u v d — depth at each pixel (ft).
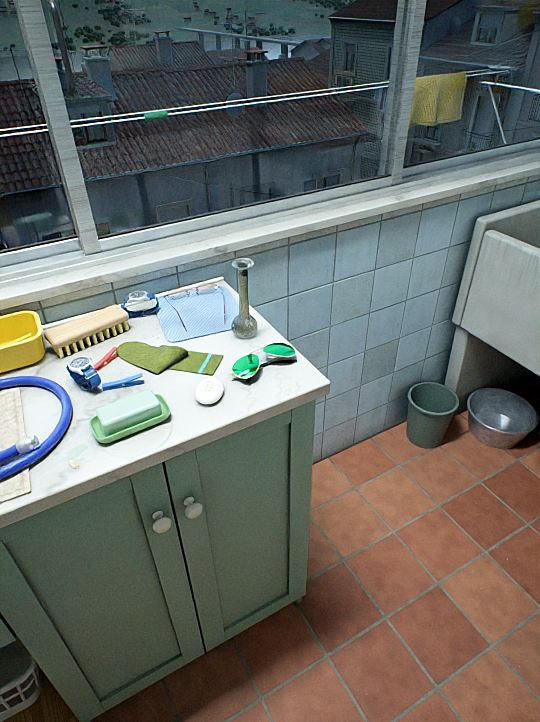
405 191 4.571
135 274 3.505
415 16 3.729
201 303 3.592
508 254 4.801
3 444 2.507
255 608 4.180
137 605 3.292
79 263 3.429
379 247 4.627
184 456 2.714
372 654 4.290
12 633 2.794
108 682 3.629
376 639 4.388
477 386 6.477
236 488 3.151
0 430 2.588
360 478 5.818
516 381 6.984
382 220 4.470
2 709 3.759
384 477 5.823
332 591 4.743
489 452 6.098
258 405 2.723
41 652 3.003
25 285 3.274
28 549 2.540
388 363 5.691
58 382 2.920
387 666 4.213
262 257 4.025
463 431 6.391
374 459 6.046
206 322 3.387
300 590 4.373
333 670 4.197
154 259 3.548
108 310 3.299
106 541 2.804
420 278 5.165
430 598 4.669
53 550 2.633
